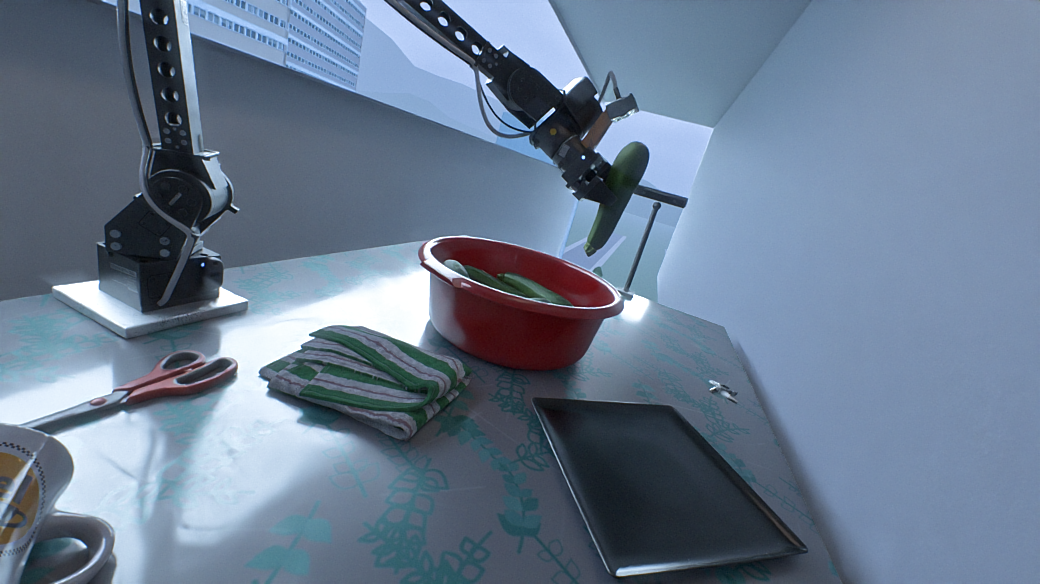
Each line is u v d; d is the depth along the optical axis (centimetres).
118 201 96.5
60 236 88.7
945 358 49.6
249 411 41.3
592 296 83.5
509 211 365.7
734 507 46.8
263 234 137.2
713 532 42.1
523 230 428.0
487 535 35.5
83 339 44.3
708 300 198.1
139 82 92.5
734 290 157.6
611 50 369.8
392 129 180.5
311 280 76.1
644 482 46.4
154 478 31.9
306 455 38.2
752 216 171.0
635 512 41.7
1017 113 51.6
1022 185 47.3
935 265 56.8
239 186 123.6
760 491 52.5
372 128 168.6
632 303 126.4
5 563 19.7
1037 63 51.1
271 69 120.4
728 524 43.8
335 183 159.8
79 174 88.2
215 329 53.0
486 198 306.5
